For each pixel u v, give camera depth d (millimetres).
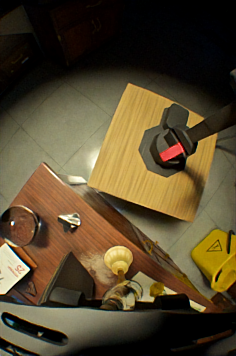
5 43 640
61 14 513
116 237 393
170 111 494
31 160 1150
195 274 1258
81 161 1171
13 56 814
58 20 547
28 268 342
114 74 1158
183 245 1237
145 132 537
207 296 1285
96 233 390
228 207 1252
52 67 1124
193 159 558
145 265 400
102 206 724
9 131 1128
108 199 1191
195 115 554
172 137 415
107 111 1168
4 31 537
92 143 1171
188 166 558
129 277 399
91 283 360
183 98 1195
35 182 378
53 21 536
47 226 383
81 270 362
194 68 1192
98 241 391
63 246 387
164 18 1151
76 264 361
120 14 780
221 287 779
